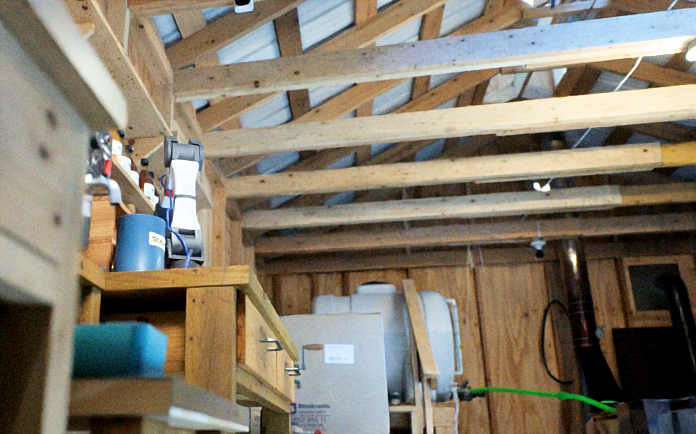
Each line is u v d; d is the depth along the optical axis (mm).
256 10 3037
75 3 1569
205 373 1056
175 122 3352
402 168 3973
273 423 1909
